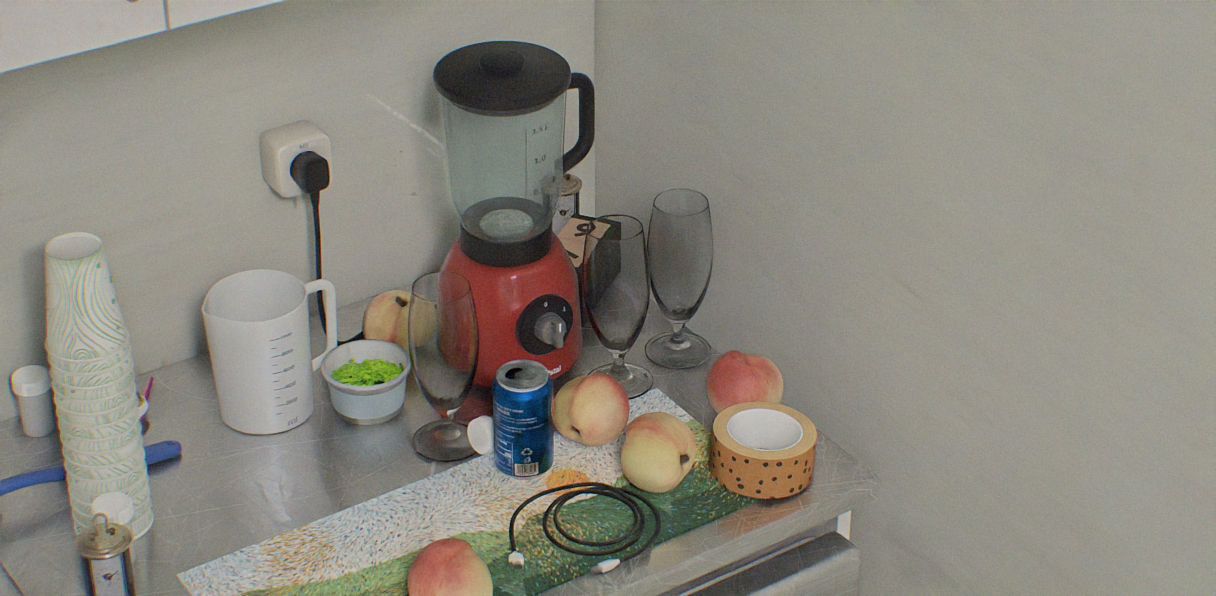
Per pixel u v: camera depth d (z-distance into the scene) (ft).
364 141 8.630
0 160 7.783
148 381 8.428
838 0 7.626
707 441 8.110
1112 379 7.036
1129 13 6.495
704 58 8.424
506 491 7.853
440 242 9.072
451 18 8.604
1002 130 7.116
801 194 8.157
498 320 8.200
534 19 8.836
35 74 7.712
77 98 7.844
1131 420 7.020
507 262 8.177
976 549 7.913
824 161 7.975
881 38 7.491
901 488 8.188
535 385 7.716
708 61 8.407
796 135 8.072
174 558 7.552
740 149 8.404
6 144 7.769
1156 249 6.695
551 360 8.346
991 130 7.161
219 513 7.758
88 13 6.608
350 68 8.441
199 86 8.102
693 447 7.791
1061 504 7.437
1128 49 6.542
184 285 8.453
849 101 7.745
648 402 8.314
